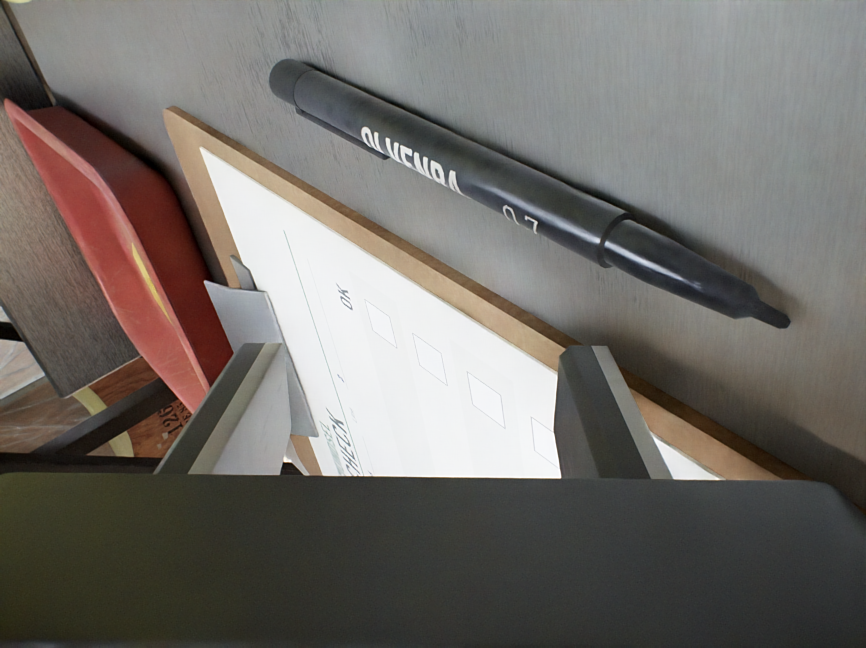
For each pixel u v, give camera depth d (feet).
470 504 0.261
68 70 1.371
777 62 0.325
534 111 0.460
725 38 0.338
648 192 0.421
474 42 0.471
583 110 0.428
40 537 0.246
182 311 1.267
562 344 0.548
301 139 0.742
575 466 0.412
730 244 0.395
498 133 0.498
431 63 0.516
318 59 0.635
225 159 0.911
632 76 0.389
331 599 0.224
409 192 0.629
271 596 0.225
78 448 7.815
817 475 0.430
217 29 0.766
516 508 0.259
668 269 0.401
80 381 1.905
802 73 0.319
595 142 0.434
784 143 0.342
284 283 0.968
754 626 0.216
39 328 1.790
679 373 0.479
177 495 0.264
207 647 0.210
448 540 0.246
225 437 0.366
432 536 0.247
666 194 0.412
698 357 0.457
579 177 0.459
